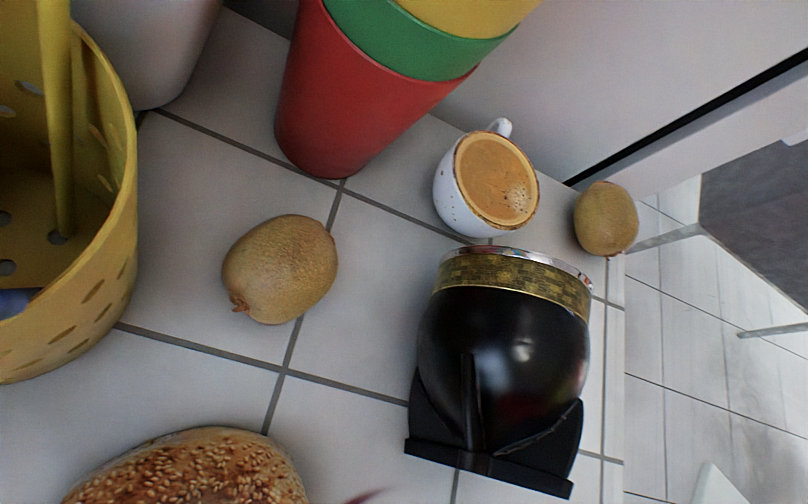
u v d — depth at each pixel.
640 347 1.552
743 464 1.608
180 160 0.243
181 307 0.222
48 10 0.104
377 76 0.177
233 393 0.221
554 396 0.205
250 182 0.256
